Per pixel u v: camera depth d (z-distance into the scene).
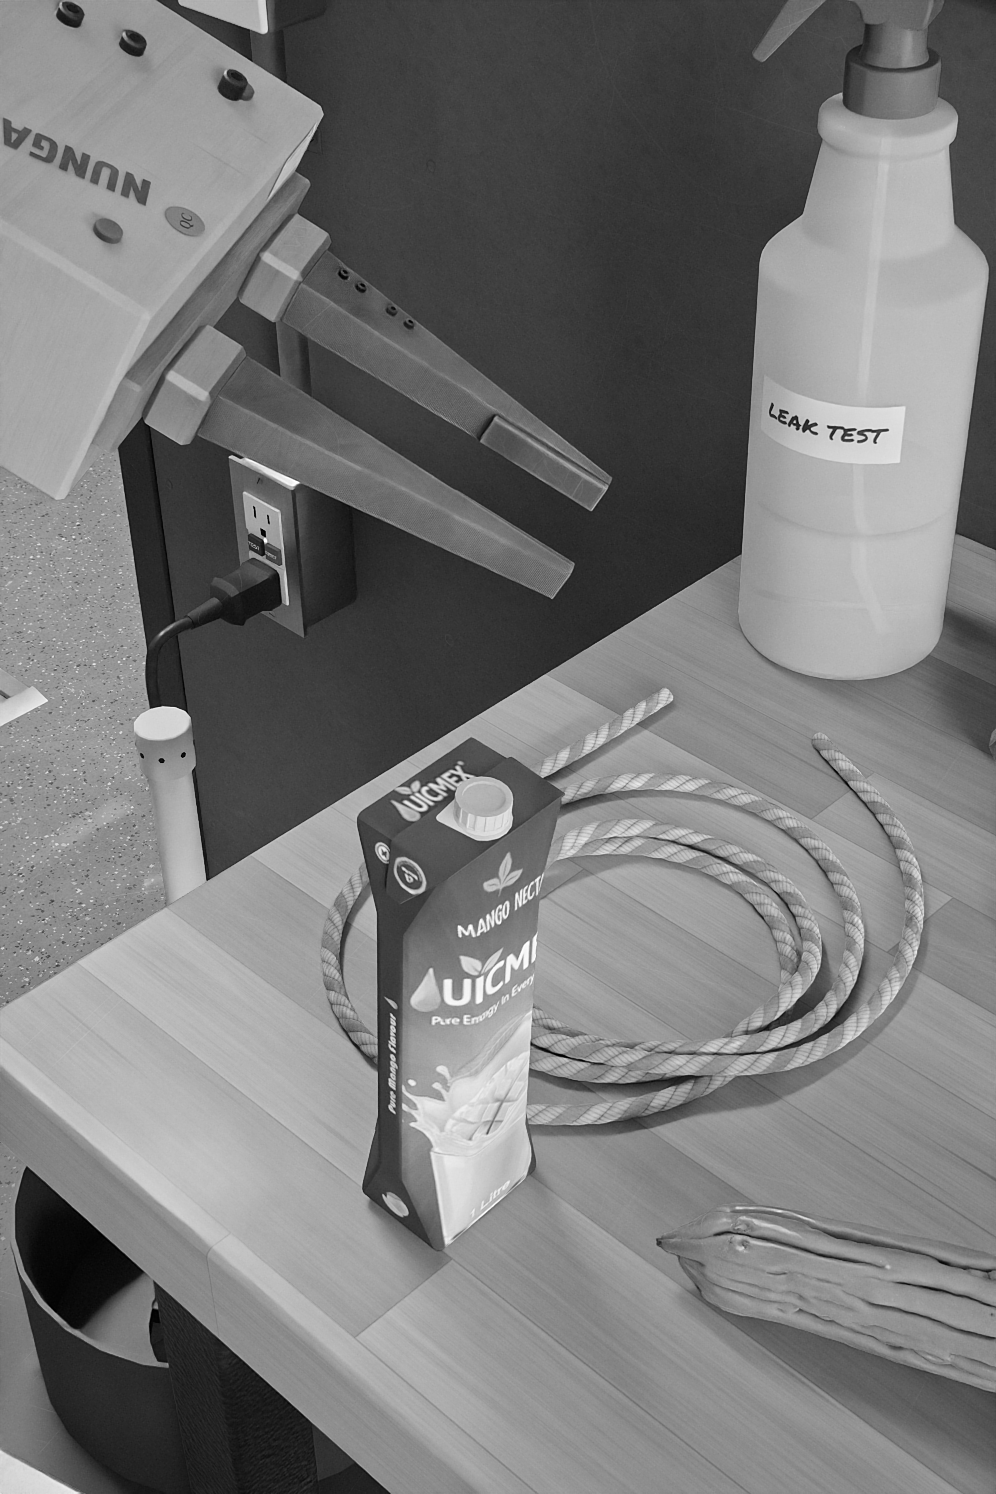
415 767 0.835
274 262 0.496
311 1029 0.721
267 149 0.485
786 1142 0.677
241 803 1.582
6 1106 0.718
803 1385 0.604
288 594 1.311
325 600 1.322
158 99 0.476
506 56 1.036
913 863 0.774
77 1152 0.688
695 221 0.997
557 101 1.026
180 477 1.434
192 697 1.562
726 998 0.729
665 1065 0.687
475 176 1.091
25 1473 0.716
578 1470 0.583
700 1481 0.580
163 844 1.030
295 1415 0.856
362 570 1.328
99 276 0.426
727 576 0.940
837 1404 0.599
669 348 1.047
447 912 0.553
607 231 1.041
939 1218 0.651
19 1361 1.242
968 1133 0.678
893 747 0.840
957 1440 0.589
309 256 0.502
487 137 1.072
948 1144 0.675
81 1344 1.118
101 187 0.445
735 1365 0.610
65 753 2.332
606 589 1.165
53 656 2.481
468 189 1.099
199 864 1.042
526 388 1.137
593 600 1.178
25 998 0.735
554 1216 0.654
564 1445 0.590
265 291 0.500
